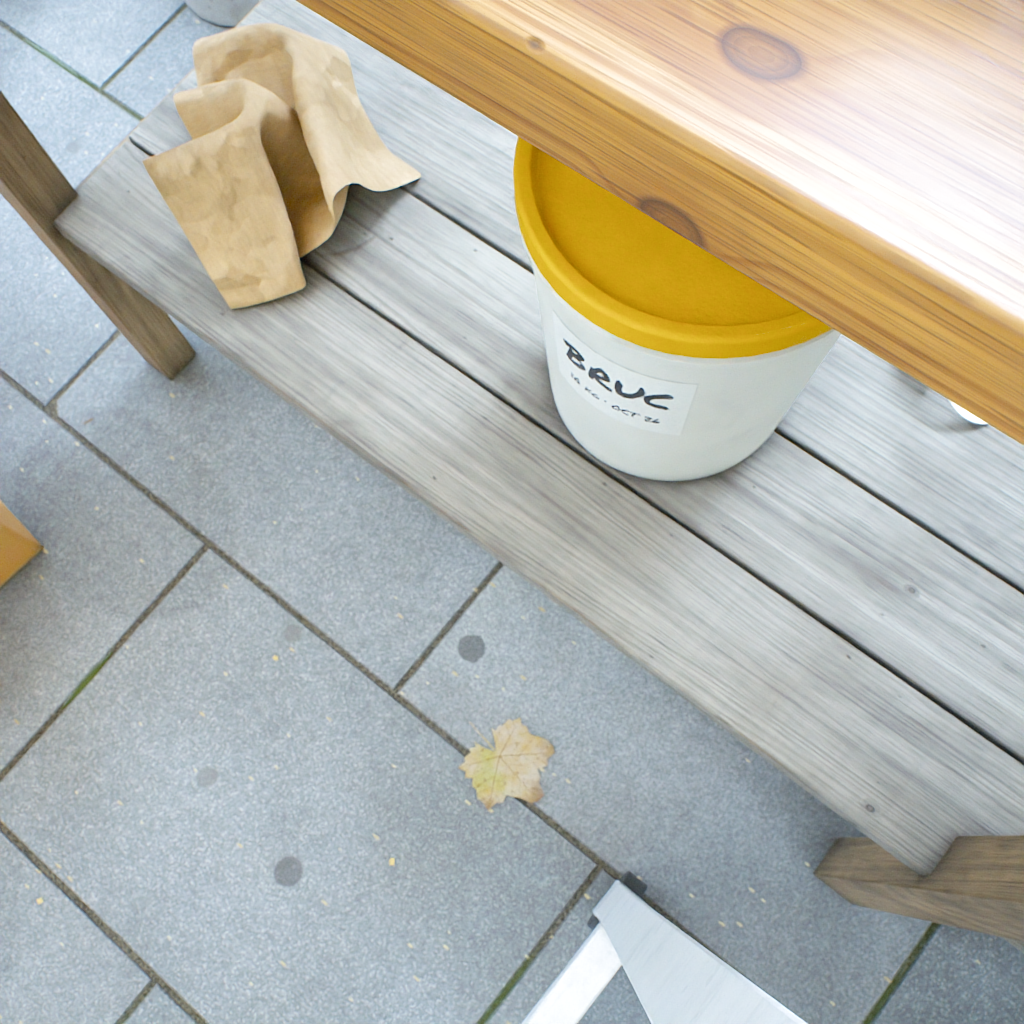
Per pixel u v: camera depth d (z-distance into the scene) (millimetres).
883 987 867
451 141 808
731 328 476
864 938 879
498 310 763
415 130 814
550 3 191
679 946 369
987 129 174
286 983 915
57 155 1193
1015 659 657
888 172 174
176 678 1004
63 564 1049
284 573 1022
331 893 933
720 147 179
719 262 495
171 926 938
